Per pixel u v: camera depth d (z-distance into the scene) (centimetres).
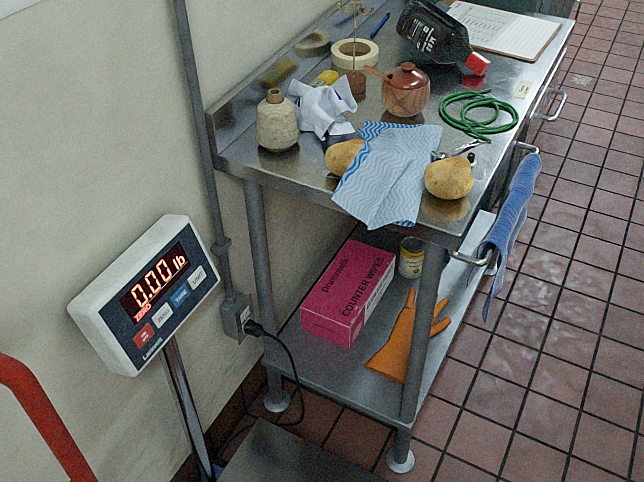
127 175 97.8
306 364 161.9
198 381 143.5
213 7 103.5
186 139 108.7
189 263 106.4
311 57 136.7
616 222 233.8
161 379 128.0
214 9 103.9
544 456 166.5
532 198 244.5
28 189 81.1
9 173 77.6
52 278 90.3
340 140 118.8
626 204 241.3
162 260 101.2
